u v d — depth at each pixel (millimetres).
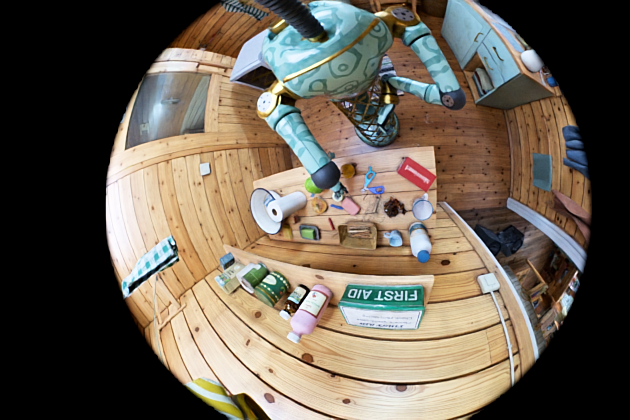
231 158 841
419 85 249
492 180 936
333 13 78
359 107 745
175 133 812
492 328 146
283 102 236
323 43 133
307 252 815
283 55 138
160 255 101
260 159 1139
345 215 763
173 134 785
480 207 1069
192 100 589
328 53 139
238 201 925
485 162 918
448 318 268
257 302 435
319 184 312
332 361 221
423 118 1015
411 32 103
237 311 365
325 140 1373
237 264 599
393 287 311
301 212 852
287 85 192
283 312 324
